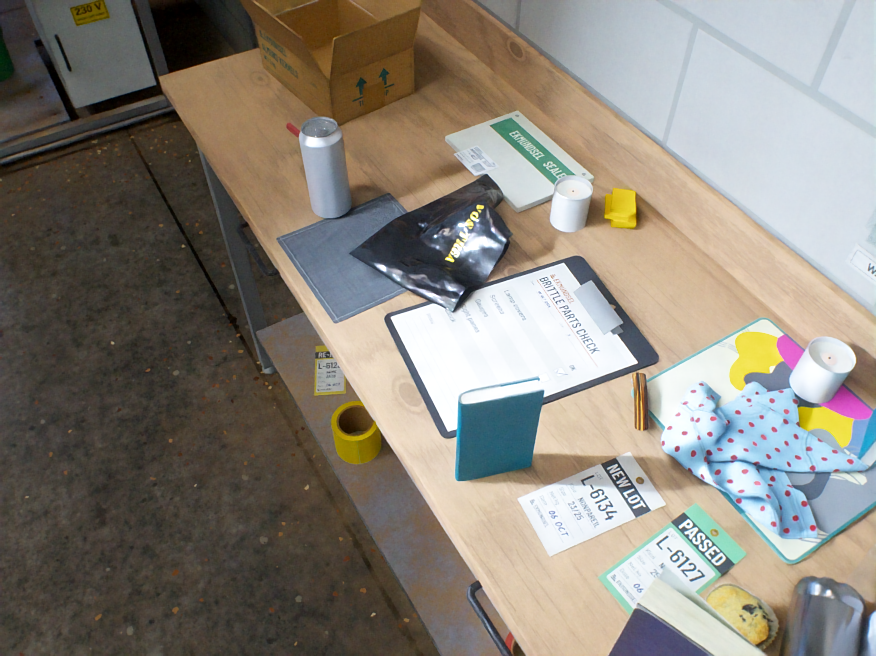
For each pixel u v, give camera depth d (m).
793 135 0.980
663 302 1.123
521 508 0.906
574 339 1.070
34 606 1.766
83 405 2.135
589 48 1.265
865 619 0.774
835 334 1.028
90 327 2.321
